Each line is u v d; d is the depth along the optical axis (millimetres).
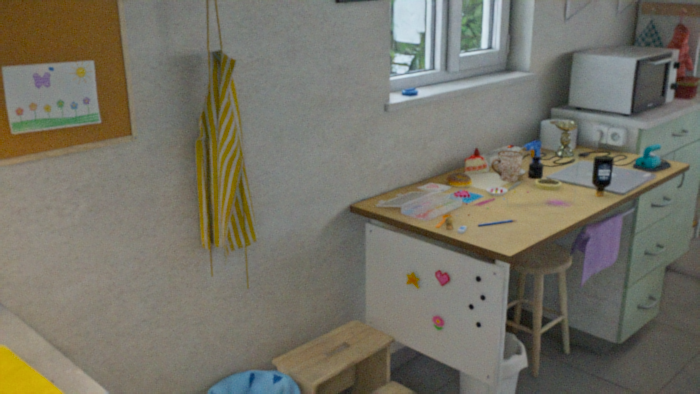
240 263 2165
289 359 2283
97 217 1795
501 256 2021
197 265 2051
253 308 2245
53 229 1721
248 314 2235
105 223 1815
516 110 3075
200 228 2015
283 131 2167
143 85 1803
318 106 2246
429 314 2321
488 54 2994
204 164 1942
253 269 2208
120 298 1896
